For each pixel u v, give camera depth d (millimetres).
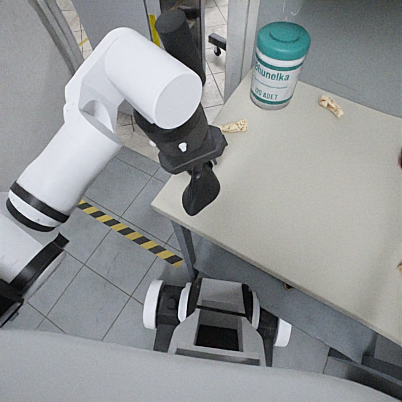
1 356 59
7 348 60
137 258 1325
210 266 1028
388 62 555
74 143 273
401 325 425
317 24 561
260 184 552
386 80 580
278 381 57
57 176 279
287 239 497
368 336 897
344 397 55
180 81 250
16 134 1170
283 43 505
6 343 61
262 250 489
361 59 571
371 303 439
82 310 1219
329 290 453
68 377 54
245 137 609
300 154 583
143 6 1036
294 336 1143
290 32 514
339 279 460
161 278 1277
